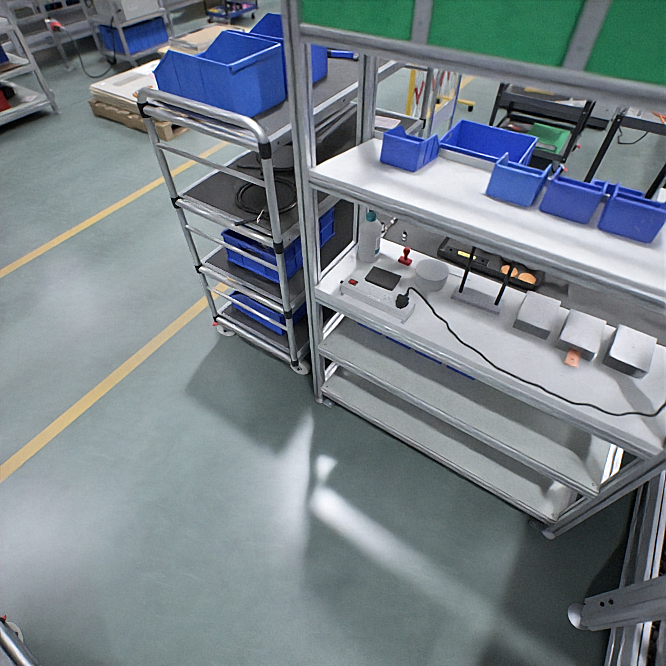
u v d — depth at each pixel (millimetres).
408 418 1690
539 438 1307
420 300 1278
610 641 1174
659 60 553
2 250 2658
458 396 1410
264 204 1486
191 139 3615
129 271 2508
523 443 1298
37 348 2134
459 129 2825
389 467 1701
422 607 1390
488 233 854
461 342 1163
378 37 728
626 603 1109
